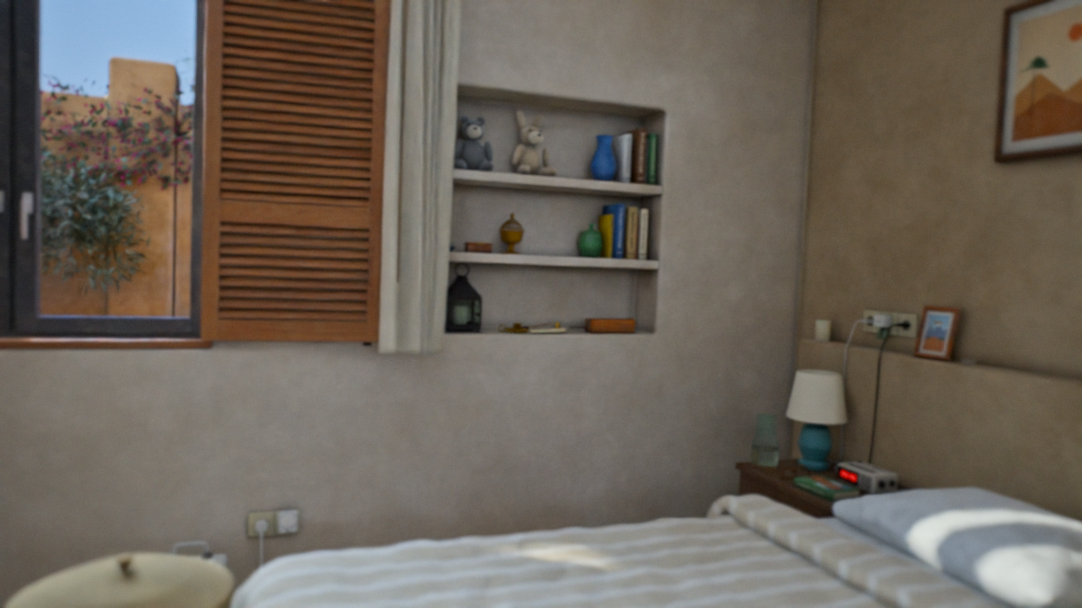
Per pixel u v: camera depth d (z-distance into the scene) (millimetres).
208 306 2444
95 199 4423
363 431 2677
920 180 2710
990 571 1714
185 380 2464
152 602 1414
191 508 2495
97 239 4556
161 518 2465
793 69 3217
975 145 2503
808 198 3264
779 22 3178
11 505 2316
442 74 2502
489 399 2834
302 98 2490
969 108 2527
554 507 2955
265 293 2496
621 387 3025
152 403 2435
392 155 2487
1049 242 2262
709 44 3067
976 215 2495
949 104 2601
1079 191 2182
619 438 3036
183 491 2483
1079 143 2162
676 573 1734
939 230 2630
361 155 2546
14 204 2446
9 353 2289
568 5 2845
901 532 1968
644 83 2976
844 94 3073
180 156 5101
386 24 2539
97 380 2376
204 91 2603
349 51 2524
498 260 2816
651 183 3063
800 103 3241
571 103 2962
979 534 1801
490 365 2827
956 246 2564
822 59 3198
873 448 2736
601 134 3142
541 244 3080
